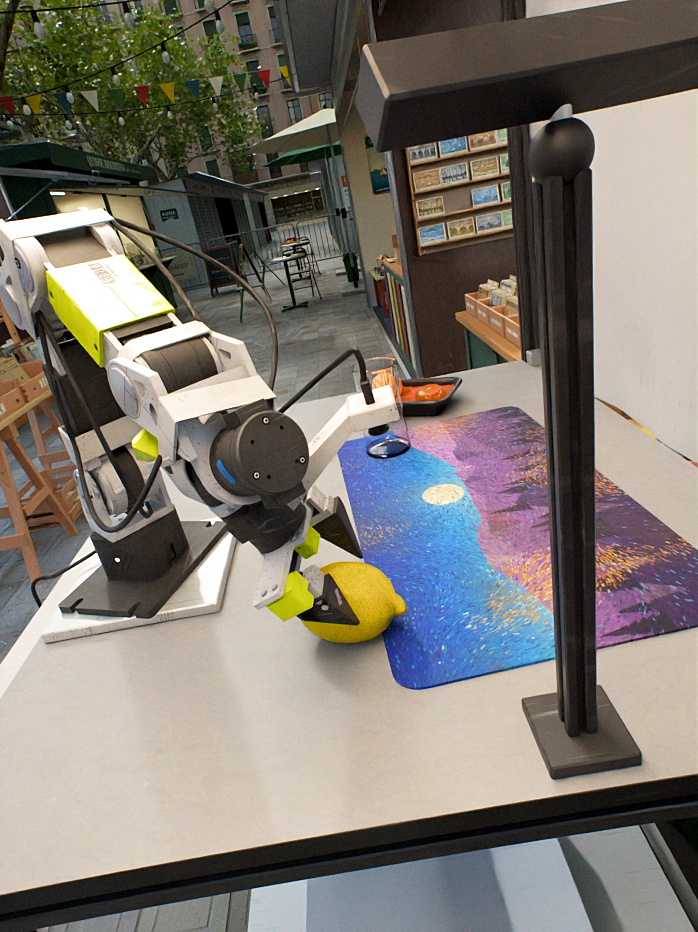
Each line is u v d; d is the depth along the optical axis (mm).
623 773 372
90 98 8264
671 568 534
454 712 439
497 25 223
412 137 228
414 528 682
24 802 441
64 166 6940
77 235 482
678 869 1119
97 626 611
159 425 398
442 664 481
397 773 402
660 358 735
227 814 399
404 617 543
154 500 684
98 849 394
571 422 298
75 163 7276
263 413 383
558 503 316
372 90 216
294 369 5234
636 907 883
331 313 7562
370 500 765
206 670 533
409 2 2694
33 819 426
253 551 710
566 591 338
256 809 398
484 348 2077
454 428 931
